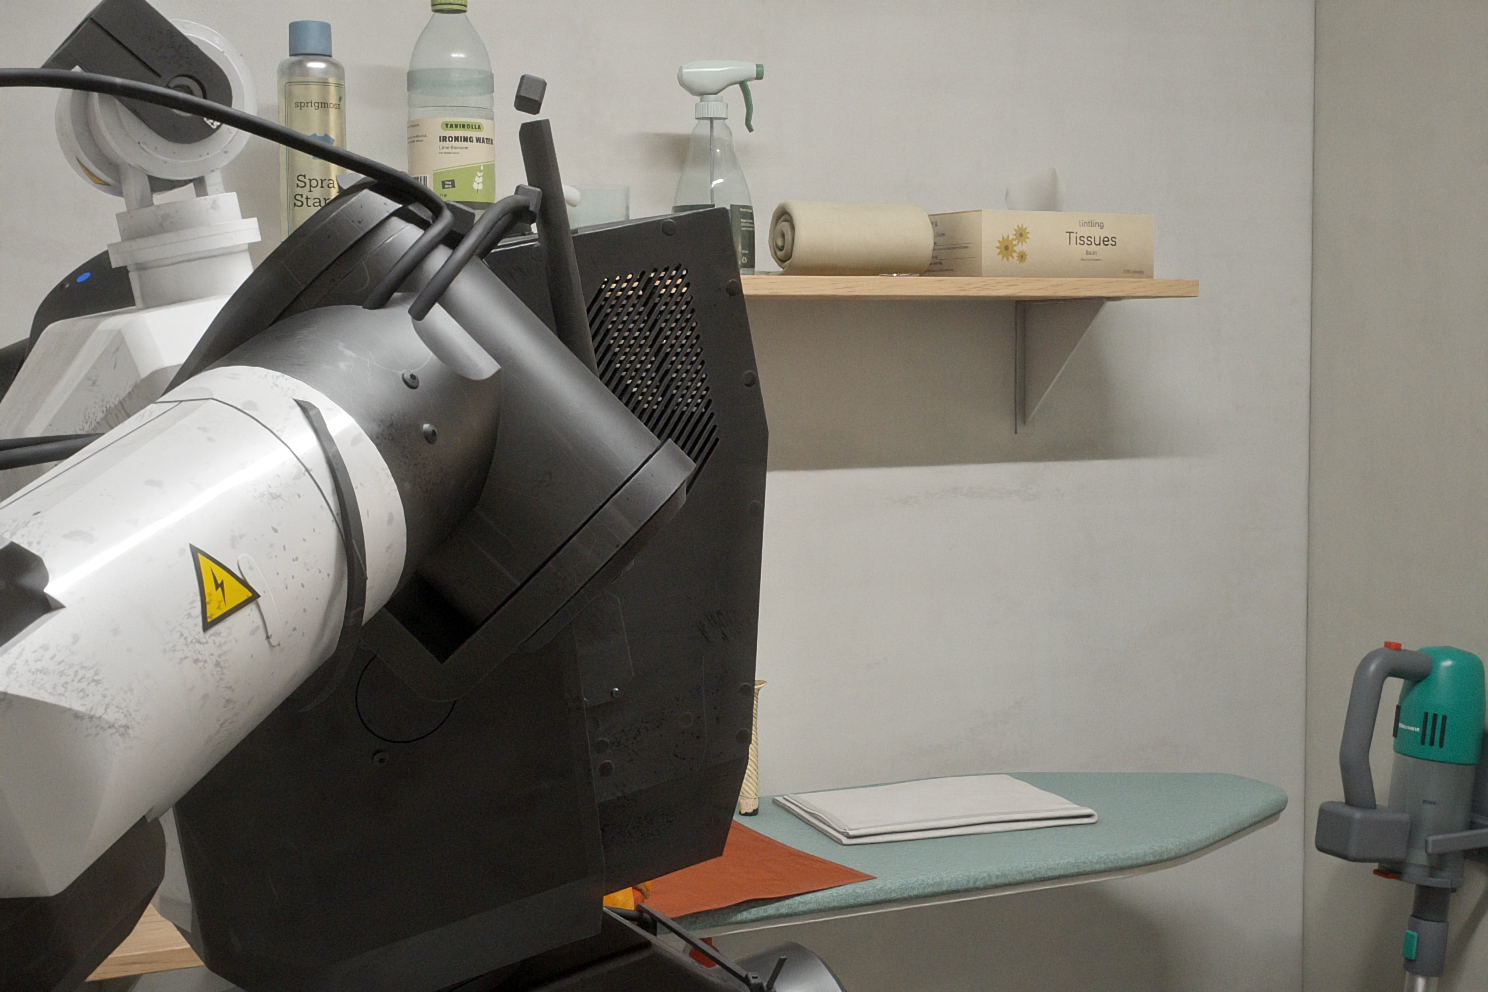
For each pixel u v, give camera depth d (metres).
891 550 2.251
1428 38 2.284
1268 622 2.482
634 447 0.675
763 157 2.155
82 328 0.847
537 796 0.844
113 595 0.501
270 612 0.542
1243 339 2.439
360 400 0.601
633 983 0.917
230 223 0.853
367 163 0.659
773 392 2.177
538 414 0.659
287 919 0.811
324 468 0.576
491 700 0.823
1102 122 2.334
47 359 0.879
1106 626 2.380
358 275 0.650
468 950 0.856
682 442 0.874
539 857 0.852
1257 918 2.504
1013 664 2.329
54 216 1.856
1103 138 2.336
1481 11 2.213
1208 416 2.424
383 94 1.978
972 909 2.326
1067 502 2.346
